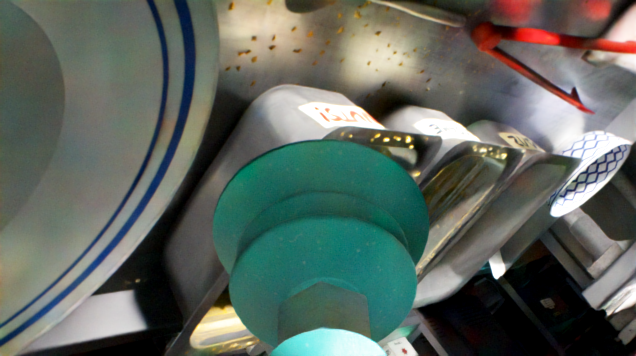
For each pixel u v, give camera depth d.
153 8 0.203
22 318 0.282
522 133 0.660
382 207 0.110
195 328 0.406
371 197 0.109
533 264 5.135
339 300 0.099
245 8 0.324
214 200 0.396
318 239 0.099
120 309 0.443
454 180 0.530
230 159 0.387
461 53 0.480
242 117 0.384
